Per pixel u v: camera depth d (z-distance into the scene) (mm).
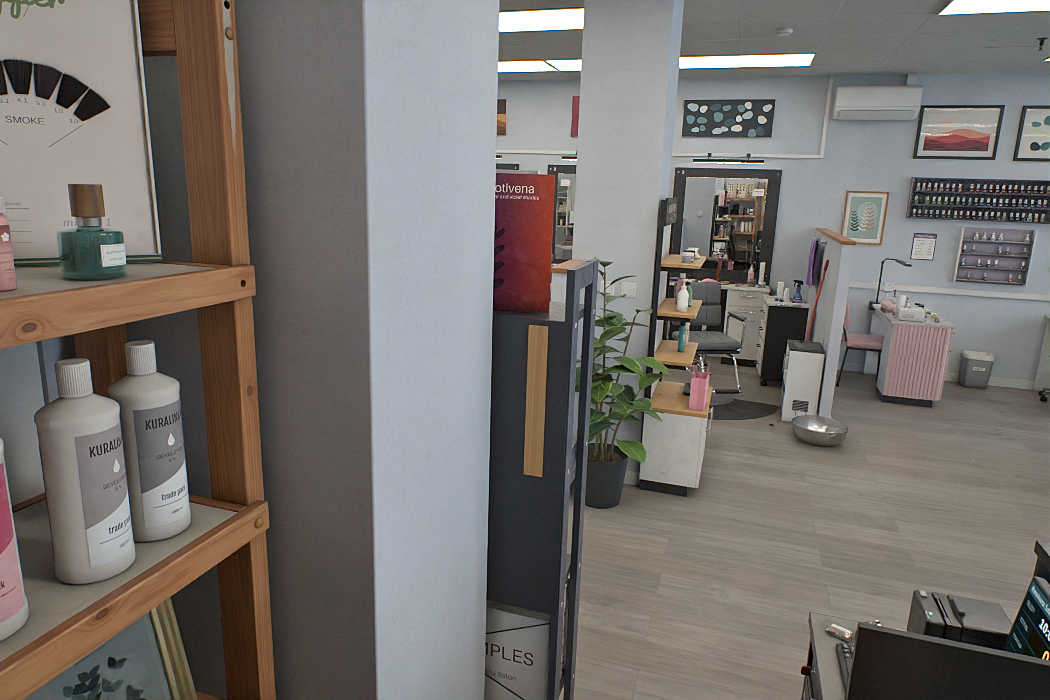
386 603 1074
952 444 5178
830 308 5421
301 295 968
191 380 1064
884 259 6941
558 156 7767
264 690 1079
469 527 1405
